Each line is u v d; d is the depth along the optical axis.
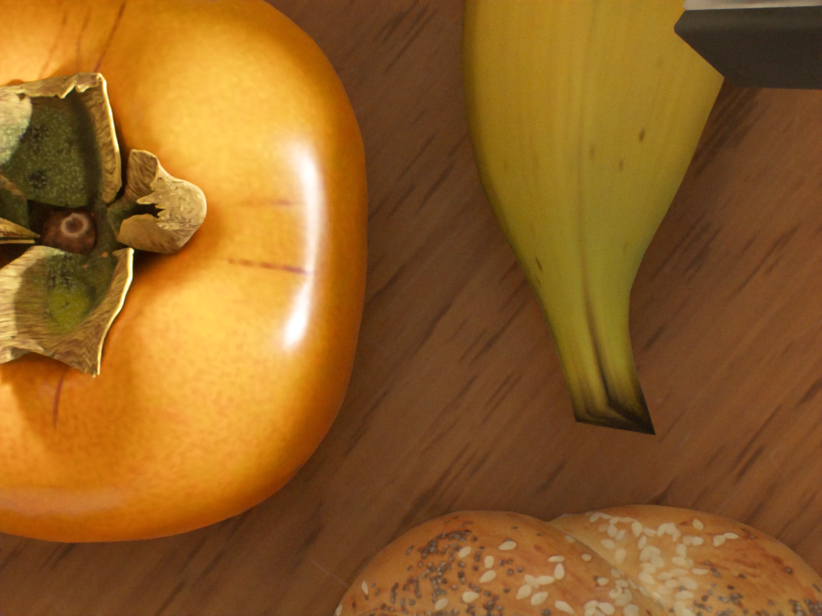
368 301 0.295
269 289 0.249
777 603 0.269
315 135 0.255
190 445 0.246
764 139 0.295
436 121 0.298
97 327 0.244
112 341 0.243
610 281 0.265
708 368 0.292
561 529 0.279
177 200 0.245
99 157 0.249
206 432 0.246
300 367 0.251
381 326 0.295
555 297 0.266
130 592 0.292
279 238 0.251
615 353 0.264
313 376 0.253
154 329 0.242
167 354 0.242
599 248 0.263
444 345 0.294
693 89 0.267
